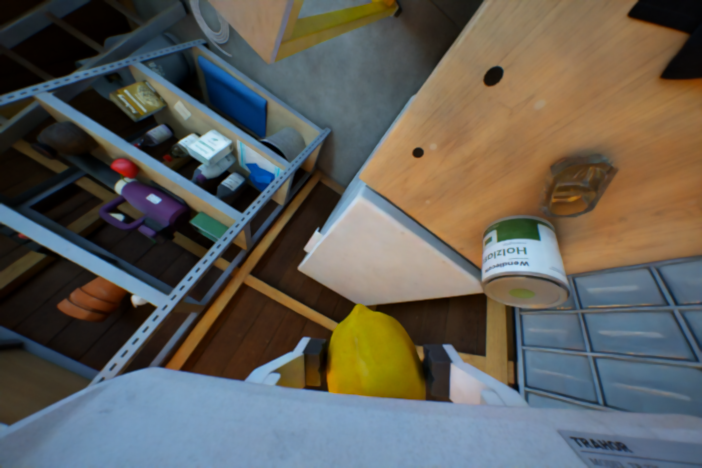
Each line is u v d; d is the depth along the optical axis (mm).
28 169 882
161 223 809
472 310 712
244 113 1316
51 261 804
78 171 924
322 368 97
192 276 663
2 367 550
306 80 1075
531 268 246
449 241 420
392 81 918
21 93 631
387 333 94
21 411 469
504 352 502
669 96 152
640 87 156
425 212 384
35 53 905
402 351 89
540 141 218
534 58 171
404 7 705
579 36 150
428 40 753
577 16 143
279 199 1288
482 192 300
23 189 850
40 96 656
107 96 1042
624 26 137
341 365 91
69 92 786
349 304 1343
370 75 935
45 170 910
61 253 540
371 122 1124
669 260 252
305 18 318
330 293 1317
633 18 132
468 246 407
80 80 756
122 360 515
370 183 383
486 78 196
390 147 306
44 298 761
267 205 1361
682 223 215
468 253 424
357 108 1091
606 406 240
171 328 908
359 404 54
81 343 762
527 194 272
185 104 926
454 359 85
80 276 834
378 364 83
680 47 133
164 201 825
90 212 893
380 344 90
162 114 1065
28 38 863
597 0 134
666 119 162
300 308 1155
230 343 986
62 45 968
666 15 125
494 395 62
